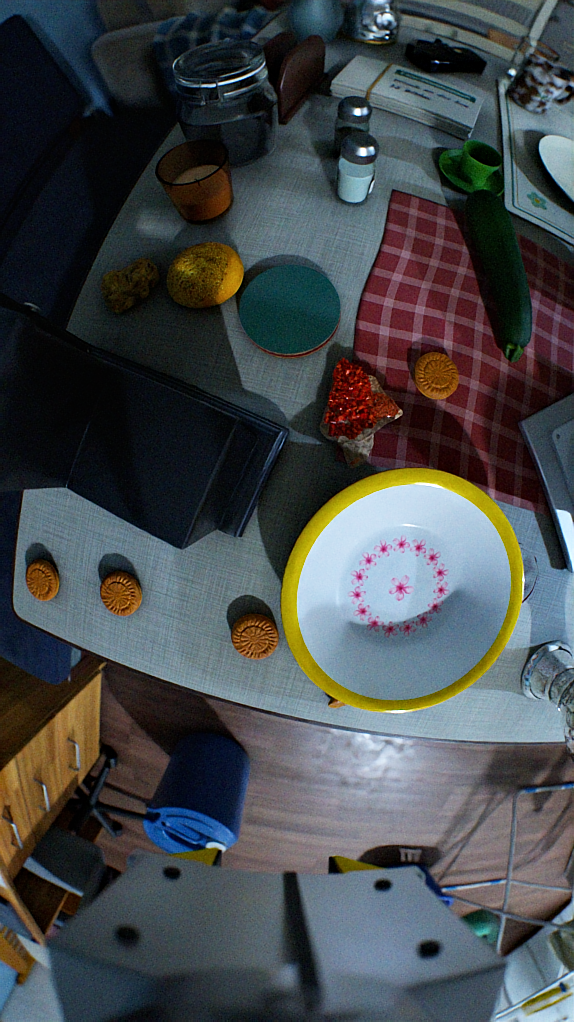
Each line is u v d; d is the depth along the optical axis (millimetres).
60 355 160
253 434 314
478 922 1185
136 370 309
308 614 309
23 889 622
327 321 316
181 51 473
